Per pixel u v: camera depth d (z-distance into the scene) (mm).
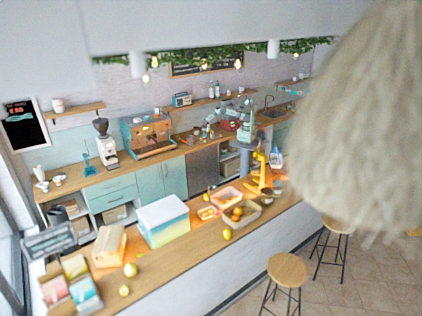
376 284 2692
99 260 1835
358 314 2424
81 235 3200
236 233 1967
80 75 880
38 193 2715
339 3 1578
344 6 1619
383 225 686
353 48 649
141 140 3434
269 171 3037
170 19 995
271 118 4620
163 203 2146
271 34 1336
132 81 3364
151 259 1762
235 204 2171
